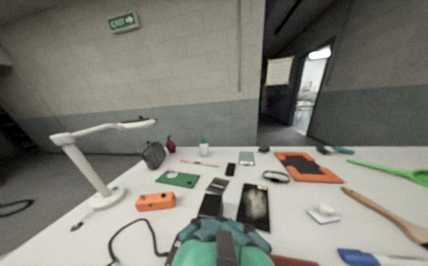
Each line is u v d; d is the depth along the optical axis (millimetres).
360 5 1430
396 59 1139
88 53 1576
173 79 1532
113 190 394
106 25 1384
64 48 1604
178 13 1214
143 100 1752
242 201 322
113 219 312
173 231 269
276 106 4218
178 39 1319
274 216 282
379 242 218
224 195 356
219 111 1618
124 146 2291
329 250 214
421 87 997
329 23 1877
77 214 337
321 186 357
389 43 1185
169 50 1385
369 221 254
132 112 1888
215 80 1446
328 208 250
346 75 1635
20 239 944
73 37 1515
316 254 210
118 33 1392
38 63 1785
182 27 1262
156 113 1815
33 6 1378
